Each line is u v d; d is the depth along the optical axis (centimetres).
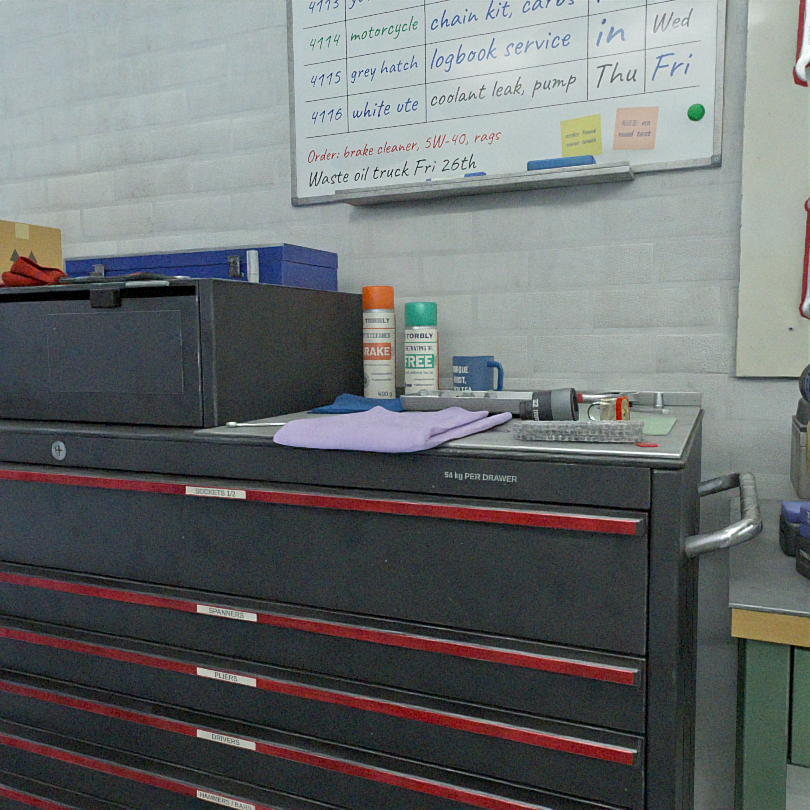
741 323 135.3
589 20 142.5
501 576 92.1
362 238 166.6
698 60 135.8
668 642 84.7
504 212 153.5
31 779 129.0
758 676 86.0
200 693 112.5
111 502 116.2
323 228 170.2
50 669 124.7
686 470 92.0
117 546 116.5
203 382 115.1
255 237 177.5
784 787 86.1
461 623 94.8
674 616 84.3
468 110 153.2
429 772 96.9
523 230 152.3
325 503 97.4
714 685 145.8
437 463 93.9
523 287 153.5
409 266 162.8
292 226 173.5
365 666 100.9
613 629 87.3
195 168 182.5
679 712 90.3
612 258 146.0
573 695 89.9
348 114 163.7
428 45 155.3
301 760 102.5
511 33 148.4
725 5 133.1
